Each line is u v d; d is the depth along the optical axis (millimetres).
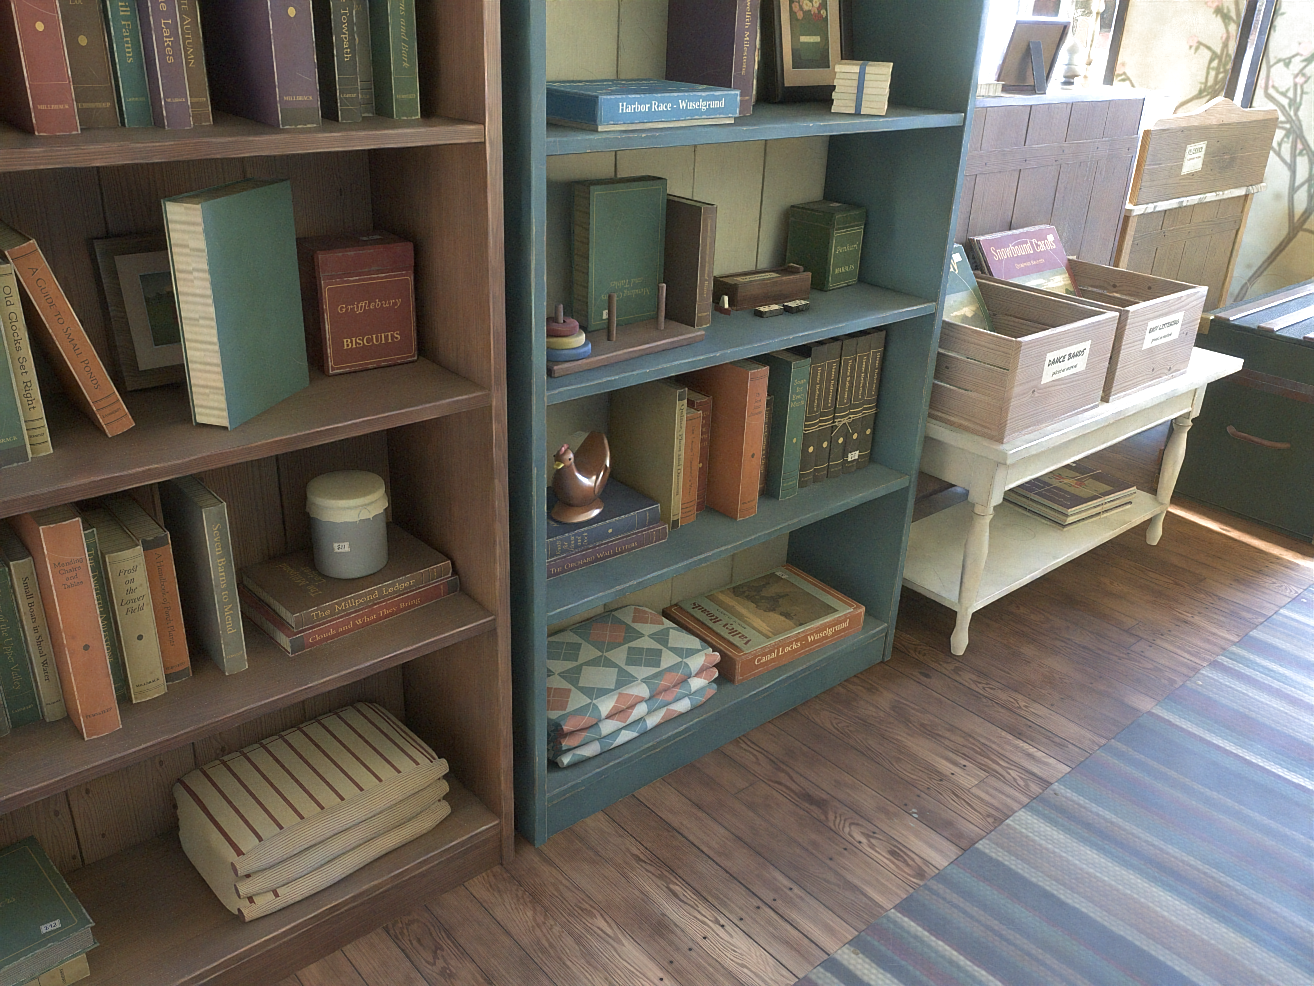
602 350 1583
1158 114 3140
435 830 1662
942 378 2138
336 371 1419
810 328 1788
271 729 1700
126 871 1561
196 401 1240
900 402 2095
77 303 1310
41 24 1017
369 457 1647
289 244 1300
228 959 1436
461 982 1522
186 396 1335
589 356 1555
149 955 1431
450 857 1647
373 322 1426
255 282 1246
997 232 2551
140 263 1324
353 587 1487
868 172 2020
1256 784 1975
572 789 1777
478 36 1231
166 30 1086
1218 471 3029
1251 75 3736
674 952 1584
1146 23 3794
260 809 1513
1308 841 1845
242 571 1514
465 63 1263
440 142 1236
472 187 1316
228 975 1447
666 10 1722
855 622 2206
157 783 1601
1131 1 3784
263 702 1337
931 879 1730
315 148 1145
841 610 2183
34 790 1184
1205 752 2054
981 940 1622
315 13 1207
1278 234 3801
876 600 2268
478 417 1439
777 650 2078
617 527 1759
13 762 1217
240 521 1546
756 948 1597
